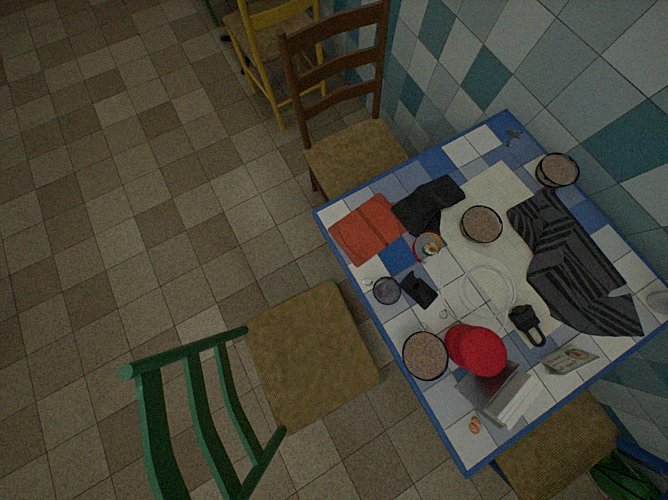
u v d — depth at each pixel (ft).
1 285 4.272
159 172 4.862
